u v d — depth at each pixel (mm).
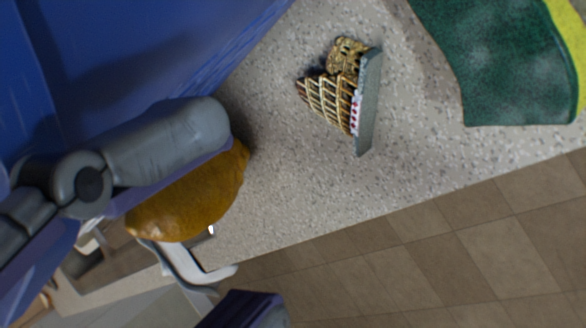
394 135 426
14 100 138
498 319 1987
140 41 197
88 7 171
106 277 1214
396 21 372
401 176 443
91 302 1482
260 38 452
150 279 1013
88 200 113
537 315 1847
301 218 571
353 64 403
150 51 205
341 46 408
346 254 2429
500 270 1862
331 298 2703
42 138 148
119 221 981
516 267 1807
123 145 122
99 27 177
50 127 148
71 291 1601
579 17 286
